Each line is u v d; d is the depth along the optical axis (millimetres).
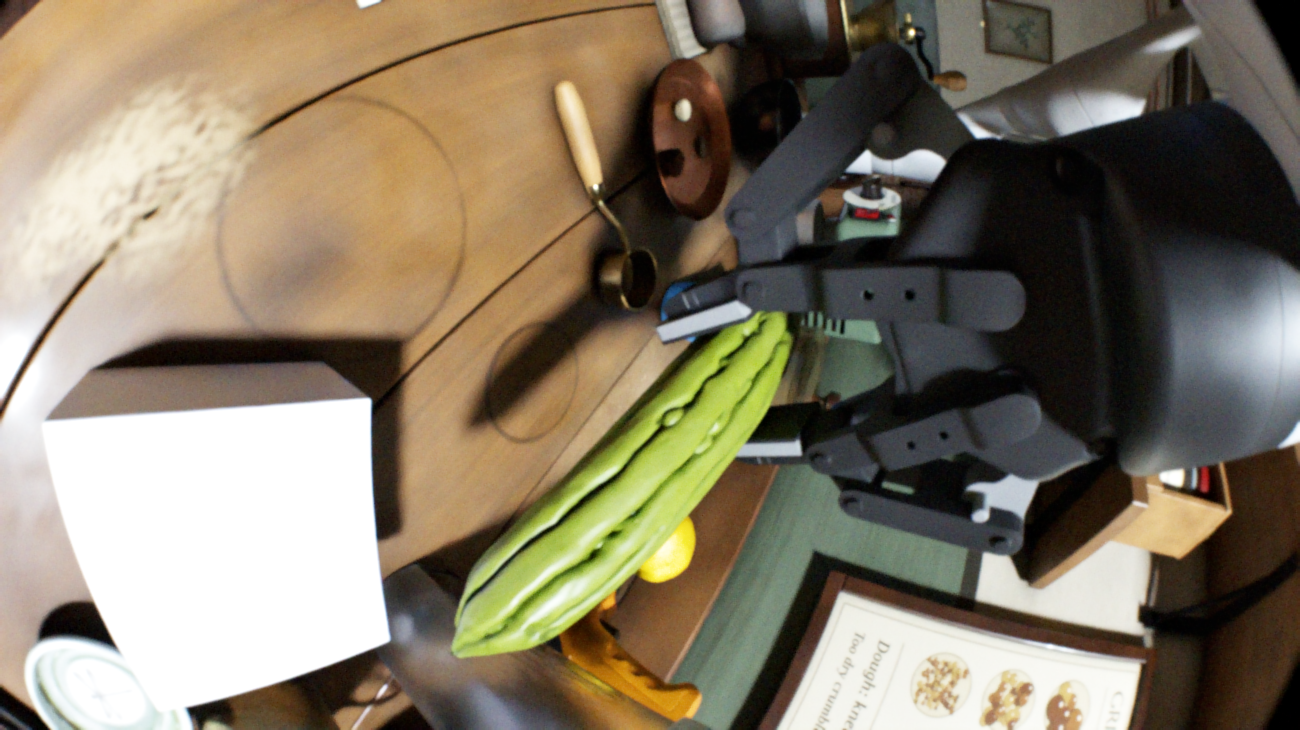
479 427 231
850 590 370
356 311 159
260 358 127
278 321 131
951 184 61
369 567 121
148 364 87
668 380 120
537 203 229
